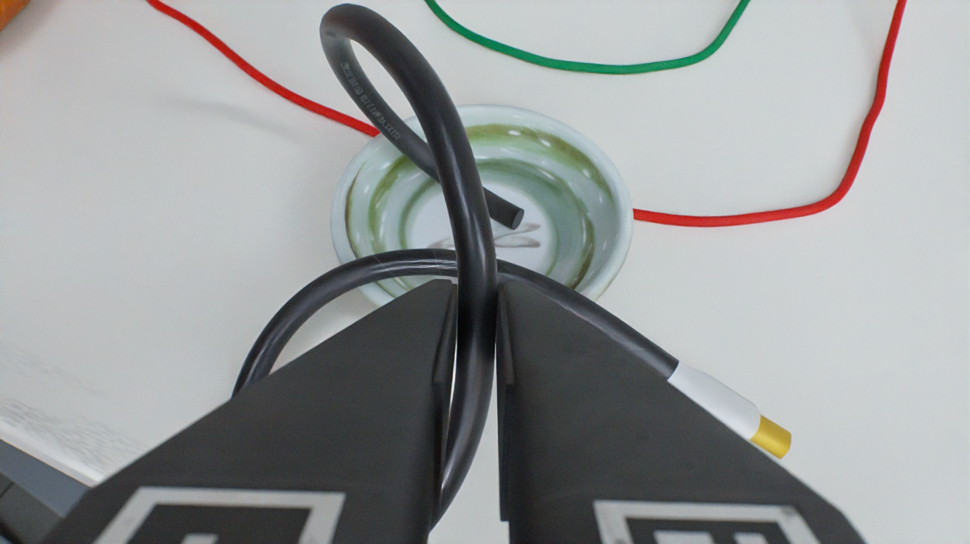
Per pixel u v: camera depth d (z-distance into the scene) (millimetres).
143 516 63
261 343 218
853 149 292
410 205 259
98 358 234
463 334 150
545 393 95
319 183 277
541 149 268
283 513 64
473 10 338
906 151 292
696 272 257
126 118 295
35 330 239
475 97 305
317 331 241
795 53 324
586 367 105
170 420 223
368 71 313
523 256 249
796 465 218
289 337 221
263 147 287
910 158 289
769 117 301
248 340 238
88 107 298
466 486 213
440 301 139
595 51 323
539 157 268
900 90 312
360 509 66
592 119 299
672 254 261
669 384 100
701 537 63
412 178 264
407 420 86
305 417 84
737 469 76
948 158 290
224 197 272
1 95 301
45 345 236
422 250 216
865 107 306
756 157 288
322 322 243
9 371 231
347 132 292
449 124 147
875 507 211
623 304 249
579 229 253
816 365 237
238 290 249
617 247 233
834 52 325
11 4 310
